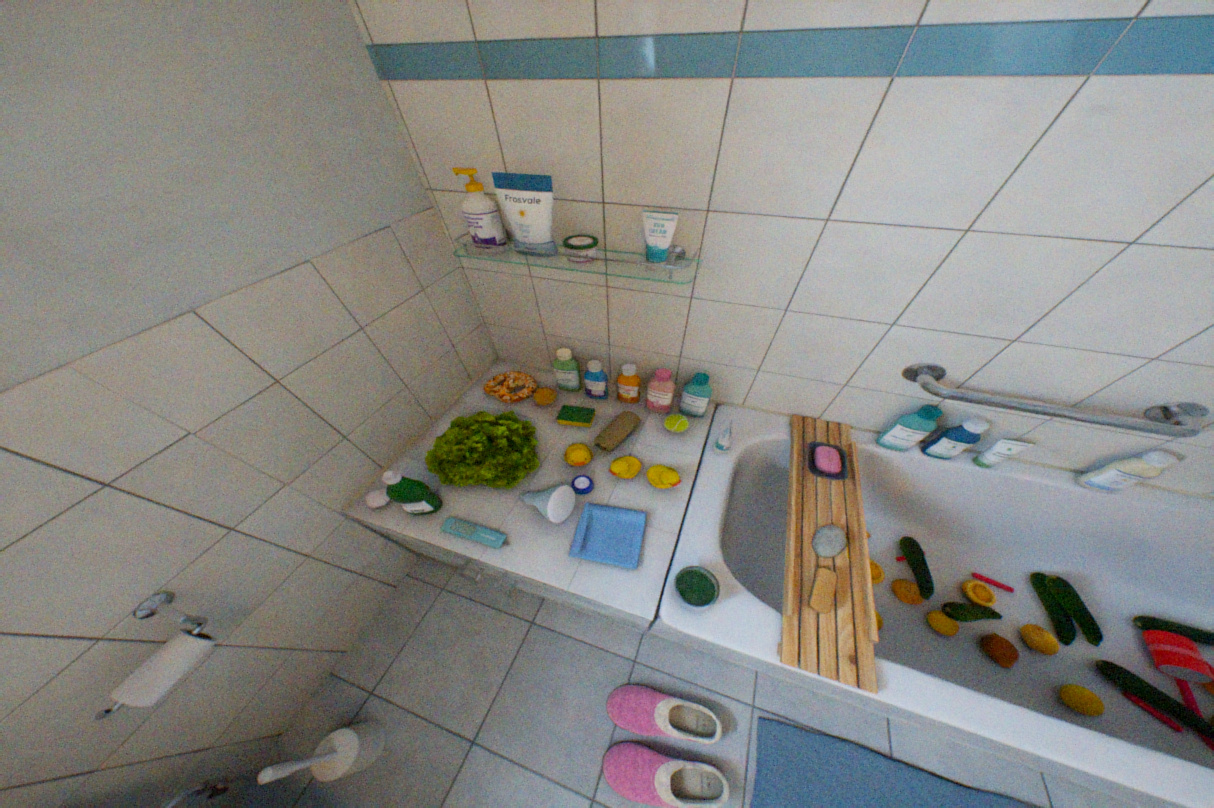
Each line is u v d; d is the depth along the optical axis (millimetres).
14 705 533
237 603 784
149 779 726
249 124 589
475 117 749
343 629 1092
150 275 539
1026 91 505
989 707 650
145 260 530
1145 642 1002
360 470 979
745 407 1194
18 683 530
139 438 571
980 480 1036
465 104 735
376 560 1136
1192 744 869
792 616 743
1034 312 720
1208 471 877
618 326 1089
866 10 492
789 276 812
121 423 549
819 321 876
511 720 1010
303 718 1023
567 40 610
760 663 872
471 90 712
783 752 945
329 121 689
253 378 689
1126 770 592
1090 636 1009
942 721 641
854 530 870
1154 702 906
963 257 683
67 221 461
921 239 681
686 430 1131
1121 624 1051
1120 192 554
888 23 495
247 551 772
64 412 497
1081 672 974
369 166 780
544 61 641
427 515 943
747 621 755
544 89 674
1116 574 1120
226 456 686
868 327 850
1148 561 1062
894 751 950
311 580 938
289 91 623
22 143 419
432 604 1226
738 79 584
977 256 675
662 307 985
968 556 1194
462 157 824
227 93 557
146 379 559
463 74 695
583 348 1216
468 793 913
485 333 1308
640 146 700
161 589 655
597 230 865
